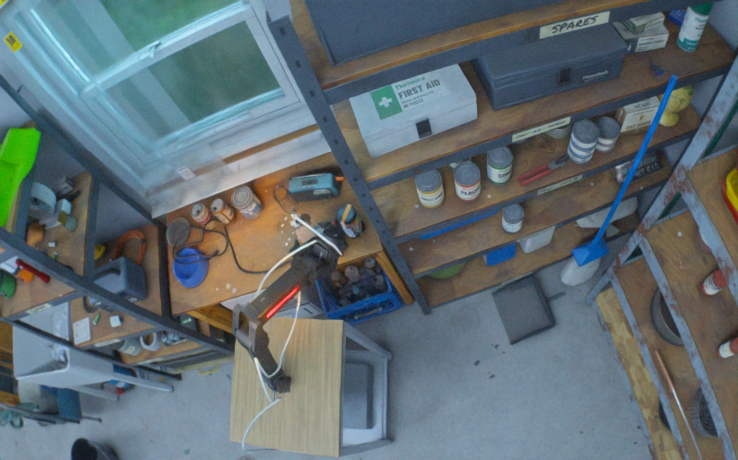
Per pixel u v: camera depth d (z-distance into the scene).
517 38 0.812
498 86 1.024
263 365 1.116
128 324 1.423
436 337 2.143
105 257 1.582
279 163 1.584
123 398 2.078
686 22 1.072
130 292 1.374
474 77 1.163
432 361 2.086
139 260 1.537
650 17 1.089
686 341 1.177
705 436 1.300
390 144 1.058
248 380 1.332
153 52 1.115
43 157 1.171
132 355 1.718
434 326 2.171
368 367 1.878
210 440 1.950
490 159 1.322
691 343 1.150
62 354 1.653
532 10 0.801
